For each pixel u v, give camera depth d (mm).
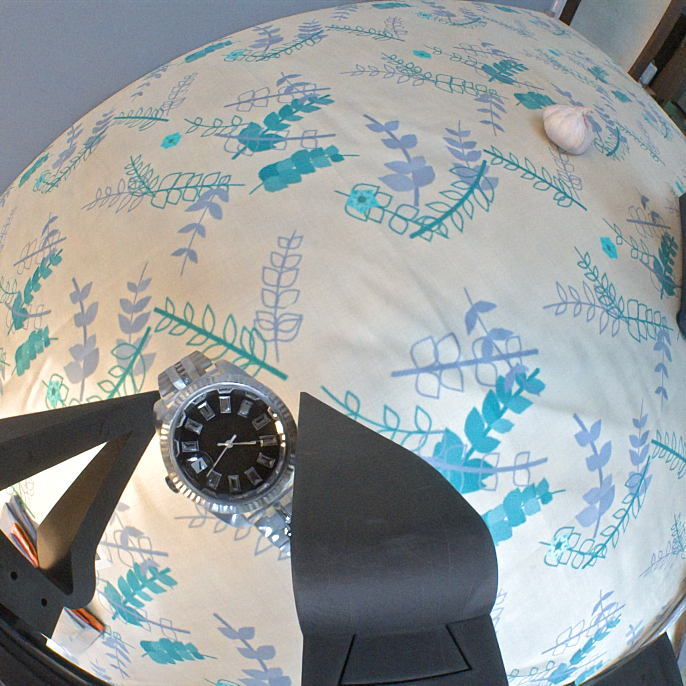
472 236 194
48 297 194
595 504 158
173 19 196
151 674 131
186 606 151
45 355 184
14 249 207
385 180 203
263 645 145
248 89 228
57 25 99
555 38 277
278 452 88
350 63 234
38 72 136
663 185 212
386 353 181
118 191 210
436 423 173
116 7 133
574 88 239
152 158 215
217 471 81
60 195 216
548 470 165
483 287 187
